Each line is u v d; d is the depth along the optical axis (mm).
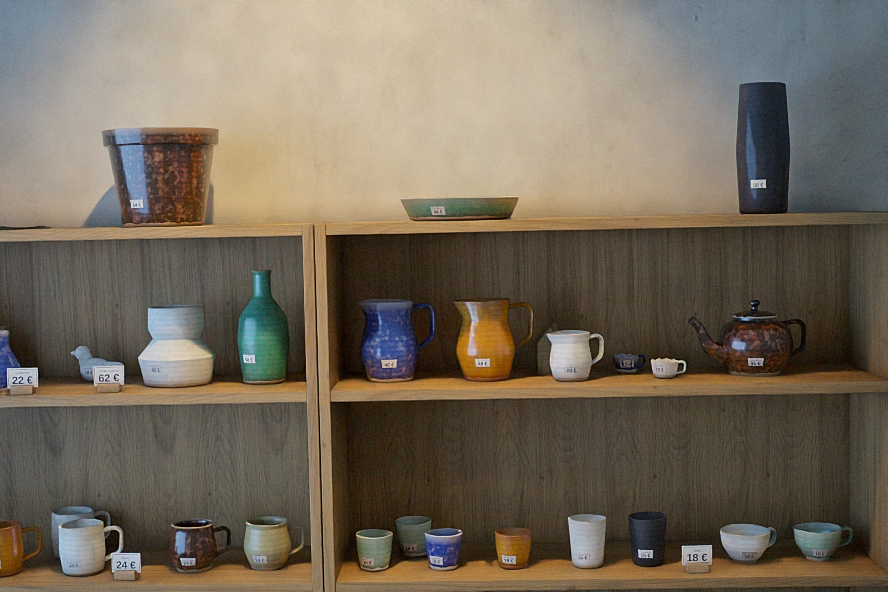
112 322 2696
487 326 2484
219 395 2425
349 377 2602
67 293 2695
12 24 2670
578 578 2432
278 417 2698
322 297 2406
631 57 2637
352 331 2682
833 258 2644
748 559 2499
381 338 2497
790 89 2633
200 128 2470
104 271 2689
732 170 2646
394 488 2701
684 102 2640
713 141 2643
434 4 2643
